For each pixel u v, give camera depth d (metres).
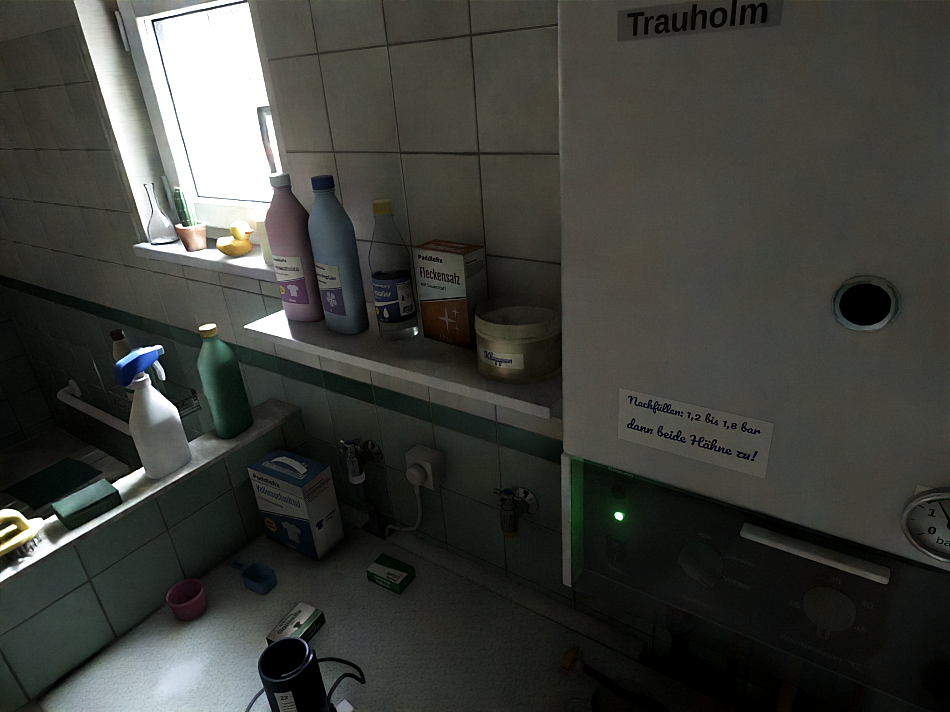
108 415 2.063
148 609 1.218
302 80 1.029
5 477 2.467
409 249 1.040
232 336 1.495
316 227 0.949
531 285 0.924
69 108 1.517
